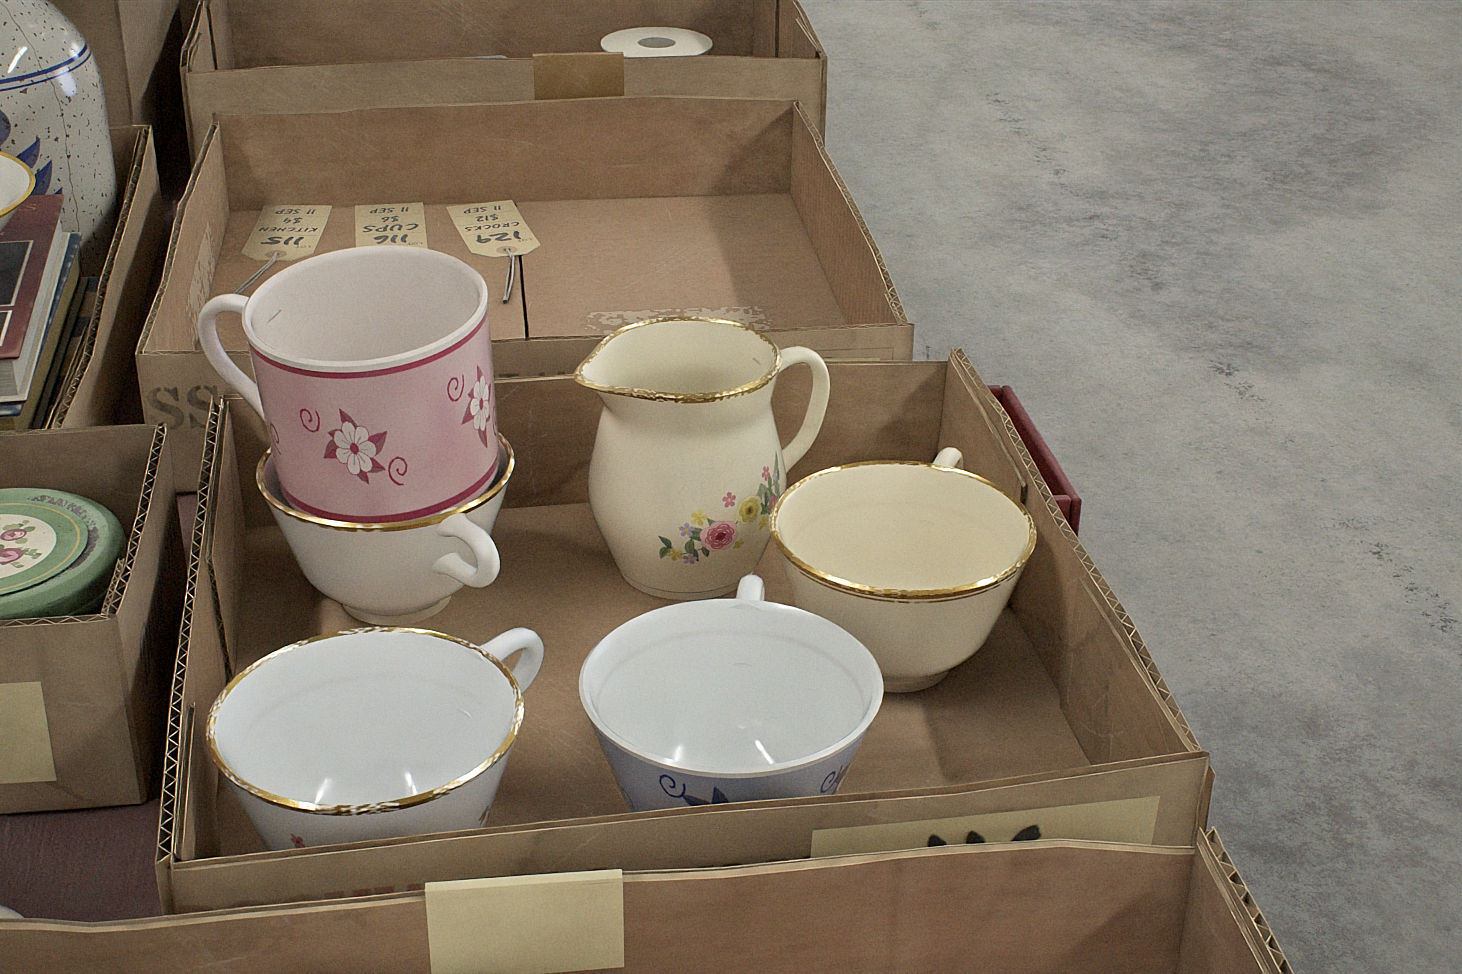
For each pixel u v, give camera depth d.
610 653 0.593
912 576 0.699
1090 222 3.221
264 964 0.486
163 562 0.665
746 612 0.612
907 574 0.700
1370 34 4.197
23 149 0.880
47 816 0.608
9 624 0.579
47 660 0.582
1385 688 2.071
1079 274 3.030
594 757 0.632
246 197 1.029
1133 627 0.602
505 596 0.715
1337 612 2.199
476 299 0.669
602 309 0.927
